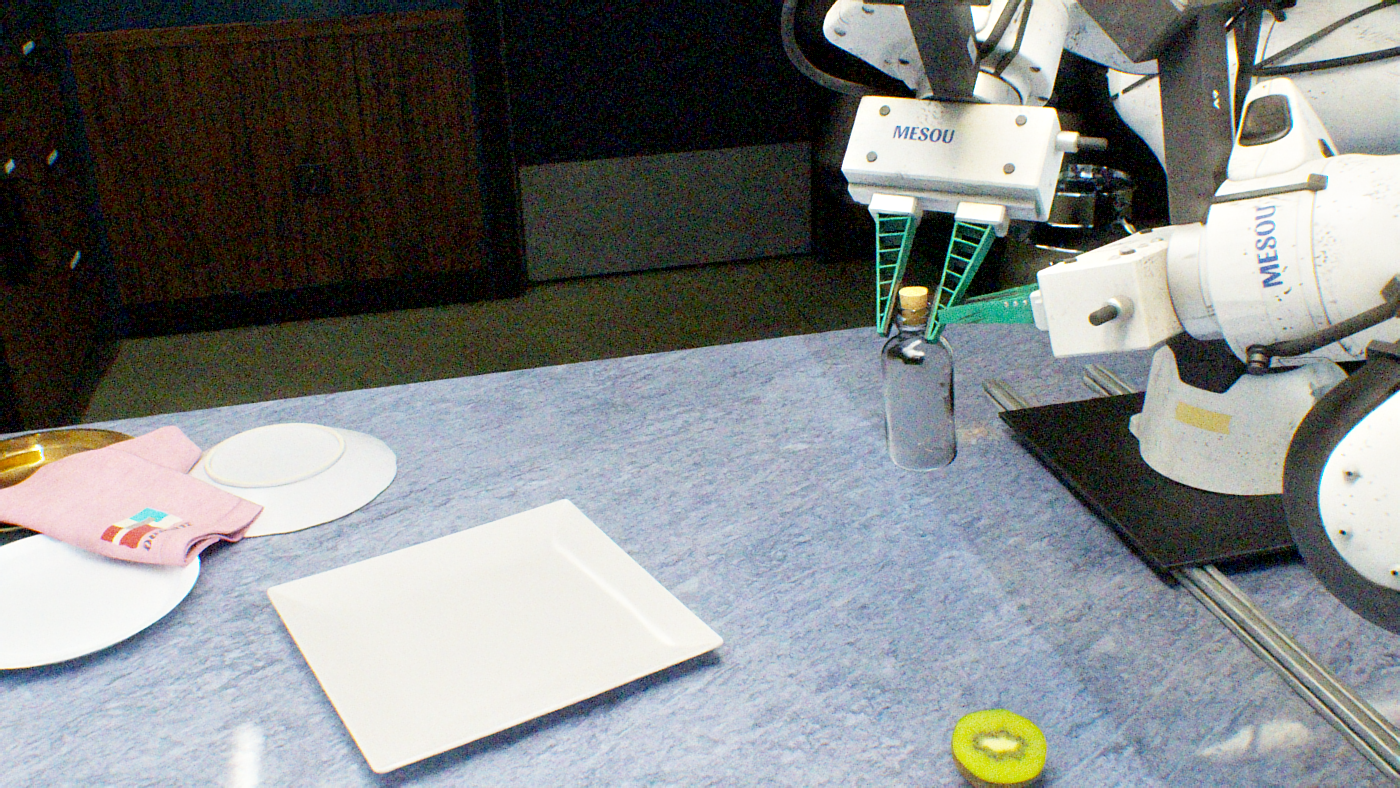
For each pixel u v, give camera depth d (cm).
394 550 118.1
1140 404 134.1
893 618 106.6
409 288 393.8
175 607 110.9
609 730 95.2
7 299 280.5
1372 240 55.5
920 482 126.5
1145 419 125.4
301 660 103.8
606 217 408.4
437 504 125.3
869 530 118.9
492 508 124.3
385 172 380.1
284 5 358.0
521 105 390.1
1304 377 115.7
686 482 127.8
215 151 367.5
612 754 92.9
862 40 78.4
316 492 124.2
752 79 402.9
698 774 90.8
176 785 91.3
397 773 91.8
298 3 358.6
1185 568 108.8
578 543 115.4
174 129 363.0
